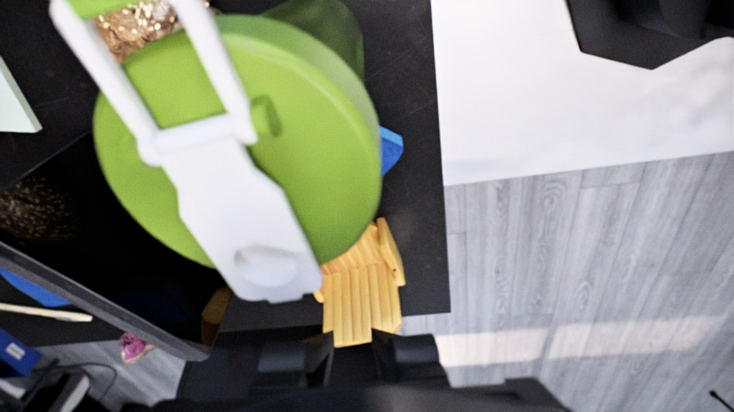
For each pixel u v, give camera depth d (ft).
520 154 1.616
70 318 1.692
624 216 4.266
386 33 0.928
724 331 5.559
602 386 6.710
